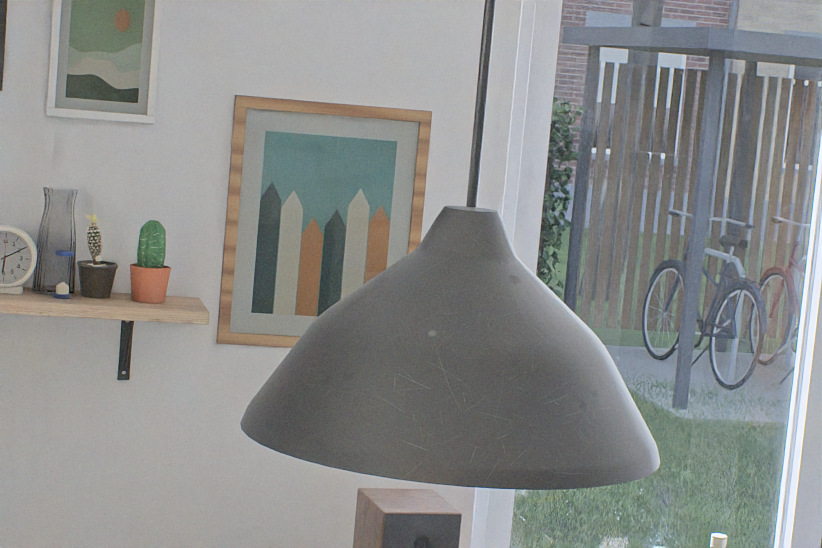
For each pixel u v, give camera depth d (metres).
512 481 1.509
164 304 3.596
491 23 1.640
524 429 1.529
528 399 1.543
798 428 4.186
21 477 3.717
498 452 1.514
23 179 3.637
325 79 3.734
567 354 1.588
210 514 3.808
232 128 3.708
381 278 1.649
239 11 3.679
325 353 1.597
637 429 1.625
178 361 3.751
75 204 3.665
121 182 3.678
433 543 3.600
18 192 3.639
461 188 3.823
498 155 3.829
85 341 3.706
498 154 3.829
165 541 3.796
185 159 3.698
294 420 1.572
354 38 3.734
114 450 3.749
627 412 1.622
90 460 3.741
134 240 3.699
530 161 3.991
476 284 1.603
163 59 3.662
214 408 3.779
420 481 1.503
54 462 3.727
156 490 3.778
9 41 3.596
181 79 3.674
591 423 1.567
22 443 3.708
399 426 1.523
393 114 3.755
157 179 3.691
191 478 3.789
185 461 3.782
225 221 3.728
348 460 1.524
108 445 3.745
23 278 3.540
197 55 3.674
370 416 1.535
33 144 3.632
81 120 3.645
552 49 3.967
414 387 1.537
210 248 3.732
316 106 3.721
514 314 1.590
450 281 1.605
